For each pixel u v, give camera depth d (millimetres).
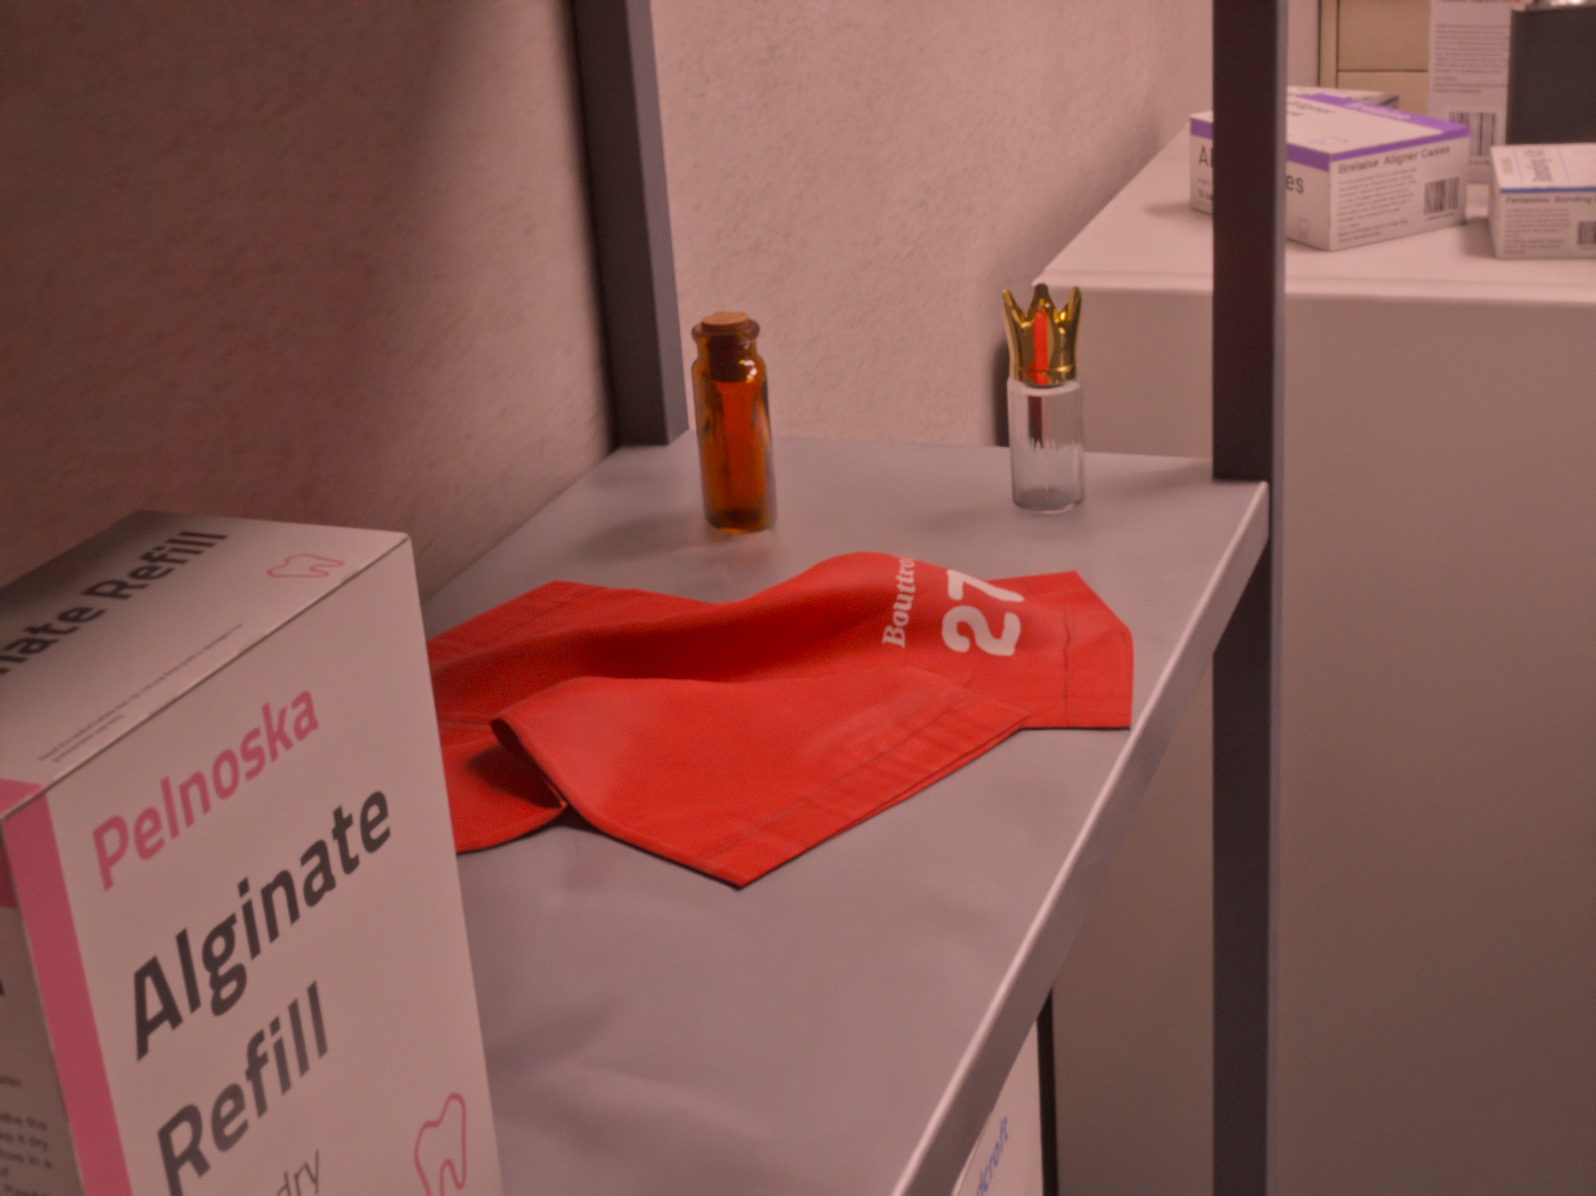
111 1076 415
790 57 1237
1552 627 1569
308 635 459
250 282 788
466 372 933
